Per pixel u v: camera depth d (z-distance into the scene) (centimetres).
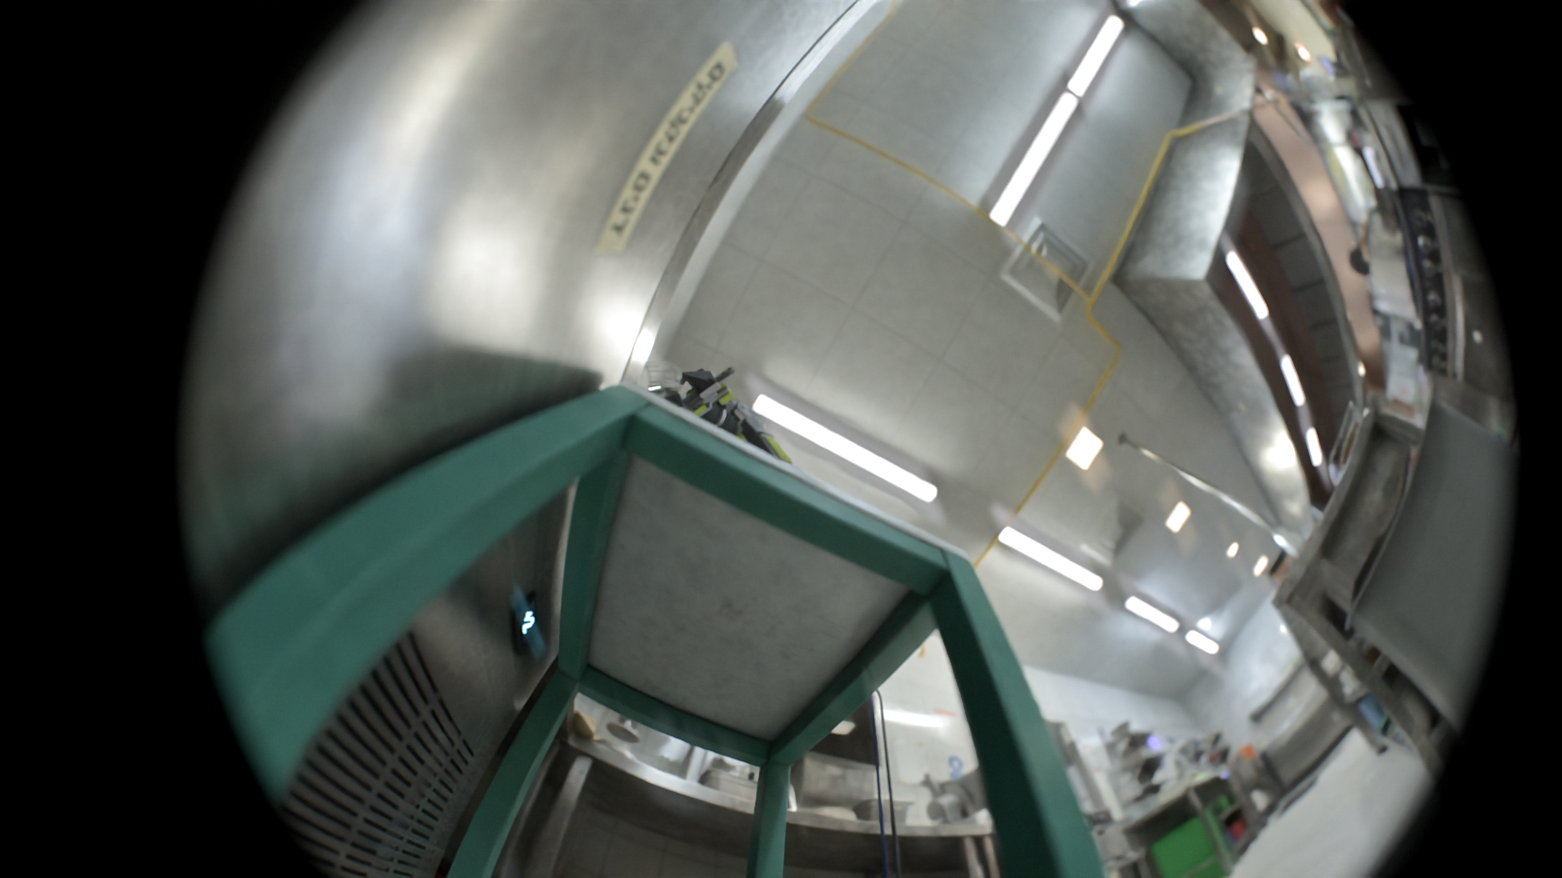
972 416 233.1
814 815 73.6
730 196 165.6
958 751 193.1
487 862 10.8
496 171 7.7
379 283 5.2
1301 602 46.9
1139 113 149.0
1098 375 223.7
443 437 11.9
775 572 35.2
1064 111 152.0
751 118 23.0
